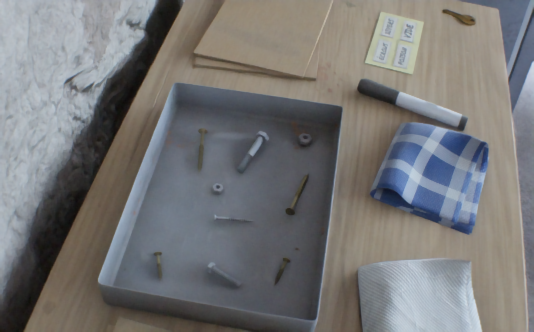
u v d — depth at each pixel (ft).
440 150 2.344
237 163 2.307
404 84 2.671
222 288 1.959
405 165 2.269
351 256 2.077
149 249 2.038
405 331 1.841
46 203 2.209
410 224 2.177
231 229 2.111
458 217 2.187
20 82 1.833
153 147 2.252
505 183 2.328
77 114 2.375
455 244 2.129
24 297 2.113
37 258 2.224
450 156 2.353
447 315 1.910
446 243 2.130
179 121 2.433
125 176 2.249
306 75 2.649
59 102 2.161
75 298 1.910
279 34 2.807
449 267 1.979
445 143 2.356
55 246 2.331
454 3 3.127
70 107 2.315
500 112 2.593
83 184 2.442
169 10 3.275
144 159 2.159
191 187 2.220
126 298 1.852
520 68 5.647
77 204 2.460
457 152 2.360
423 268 1.979
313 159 2.340
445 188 2.272
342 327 1.901
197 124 2.427
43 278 2.293
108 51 2.452
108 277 1.920
